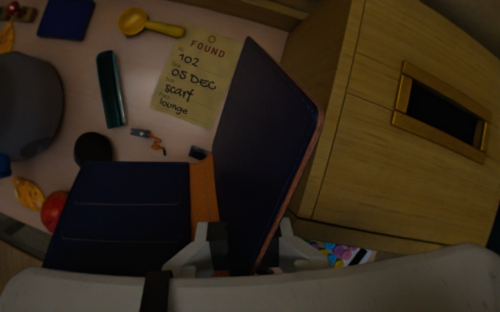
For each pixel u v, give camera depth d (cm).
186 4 43.4
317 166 23.6
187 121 45.7
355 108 23.5
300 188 24.6
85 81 42.2
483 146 26.1
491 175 27.3
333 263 48.9
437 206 26.1
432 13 23.8
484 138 26.0
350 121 23.6
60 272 9.7
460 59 24.9
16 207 42.1
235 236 14.8
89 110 42.9
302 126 10.3
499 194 27.9
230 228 15.8
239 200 15.2
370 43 23.1
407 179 25.1
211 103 46.0
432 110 43.5
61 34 39.2
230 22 44.9
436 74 24.5
